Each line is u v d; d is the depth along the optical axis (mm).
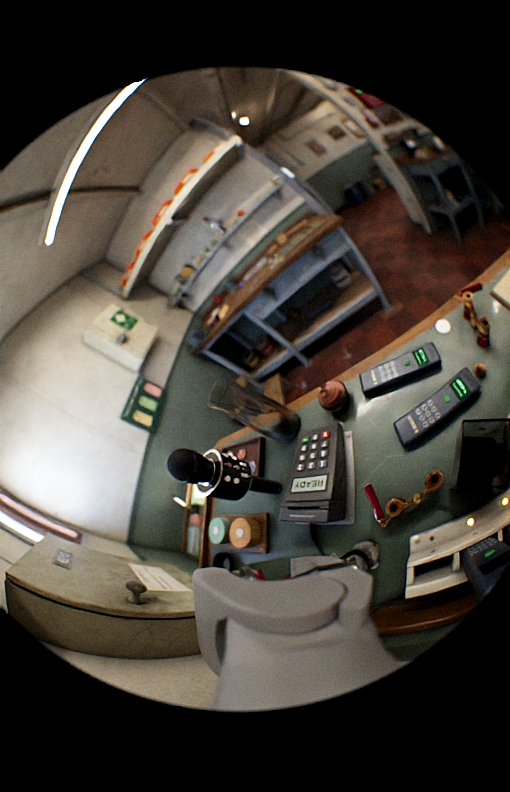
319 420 396
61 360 869
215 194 1059
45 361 782
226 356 2028
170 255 1499
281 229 1294
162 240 1198
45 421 680
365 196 2091
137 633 65
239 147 558
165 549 791
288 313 1811
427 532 123
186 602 139
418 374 241
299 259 1060
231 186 1001
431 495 155
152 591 149
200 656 67
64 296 1000
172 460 267
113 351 1088
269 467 443
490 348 124
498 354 108
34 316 774
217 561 380
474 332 155
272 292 1268
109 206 824
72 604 50
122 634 55
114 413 1010
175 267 1601
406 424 225
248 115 596
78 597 63
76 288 1099
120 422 1013
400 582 110
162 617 96
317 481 273
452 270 706
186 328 1815
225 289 1778
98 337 996
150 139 430
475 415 136
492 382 116
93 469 777
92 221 797
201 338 1575
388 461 240
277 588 60
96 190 543
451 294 729
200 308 1966
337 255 992
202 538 455
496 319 108
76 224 663
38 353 755
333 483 251
